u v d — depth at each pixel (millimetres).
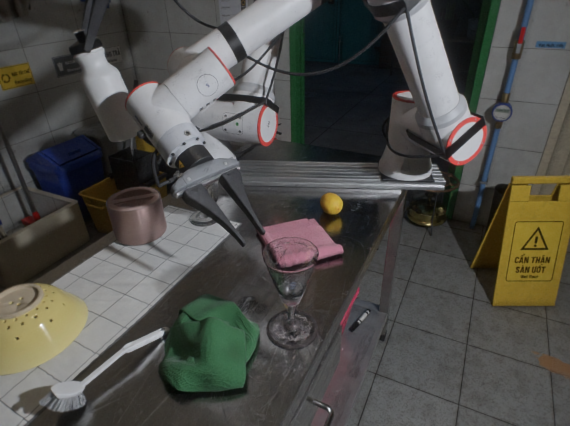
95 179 2537
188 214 1046
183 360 618
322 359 703
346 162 1235
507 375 1532
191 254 895
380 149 3494
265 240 896
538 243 1743
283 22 802
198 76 689
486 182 2228
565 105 1950
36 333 648
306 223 982
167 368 600
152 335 673
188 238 950
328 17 6425
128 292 792
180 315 686
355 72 6173
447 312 1819
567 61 1869
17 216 2434
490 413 1402
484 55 2000
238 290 791
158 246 925
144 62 2981
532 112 2028
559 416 1388
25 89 2368
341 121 4170
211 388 590
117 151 2698
